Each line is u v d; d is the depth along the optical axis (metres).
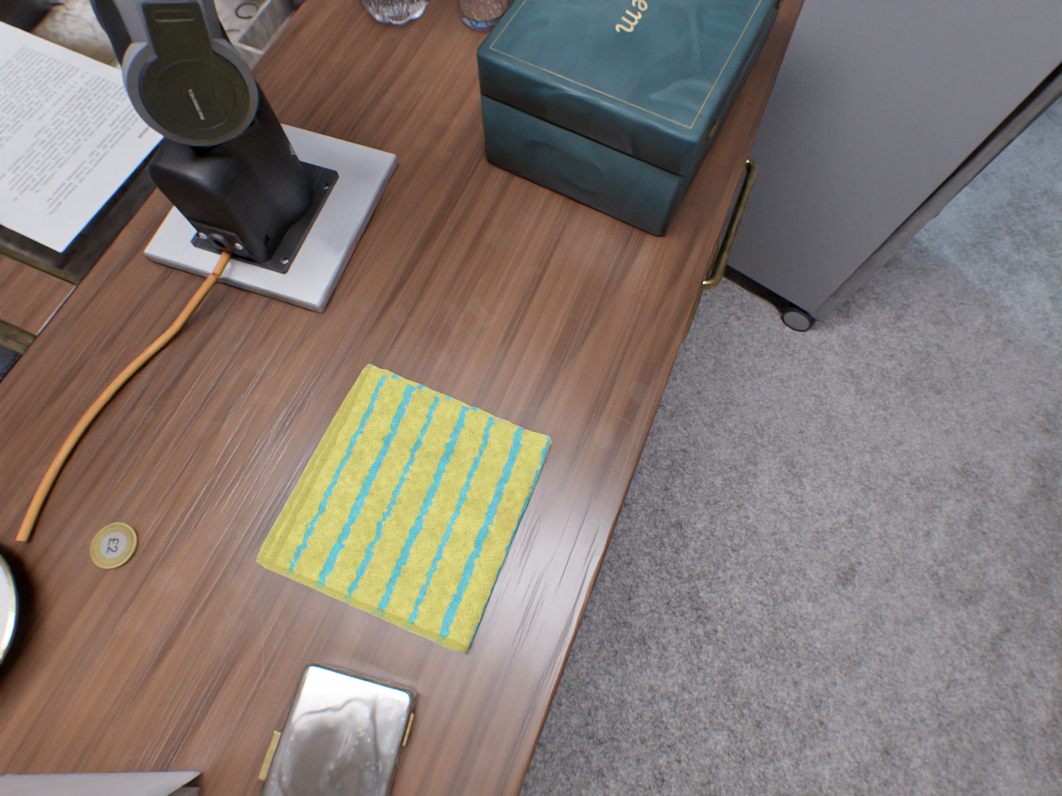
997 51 0.729
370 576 0.329
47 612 0.330
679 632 1.162
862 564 1.210
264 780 0.291
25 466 0.359
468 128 0.455
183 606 0.331
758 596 1.187
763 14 0.368
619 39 0.359
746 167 0.570
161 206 0.428
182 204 0.350
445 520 0.340
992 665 1.143
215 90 0.291
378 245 0.417
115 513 0.349
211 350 0.387
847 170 0.983
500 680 0.318
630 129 0.346
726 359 1.373
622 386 0.379
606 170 0.386
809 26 0.841
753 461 1.286
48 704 0.313
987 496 1.261
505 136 0.406
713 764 1.082
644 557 1.213
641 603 1.181
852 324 1.407
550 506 0.352
